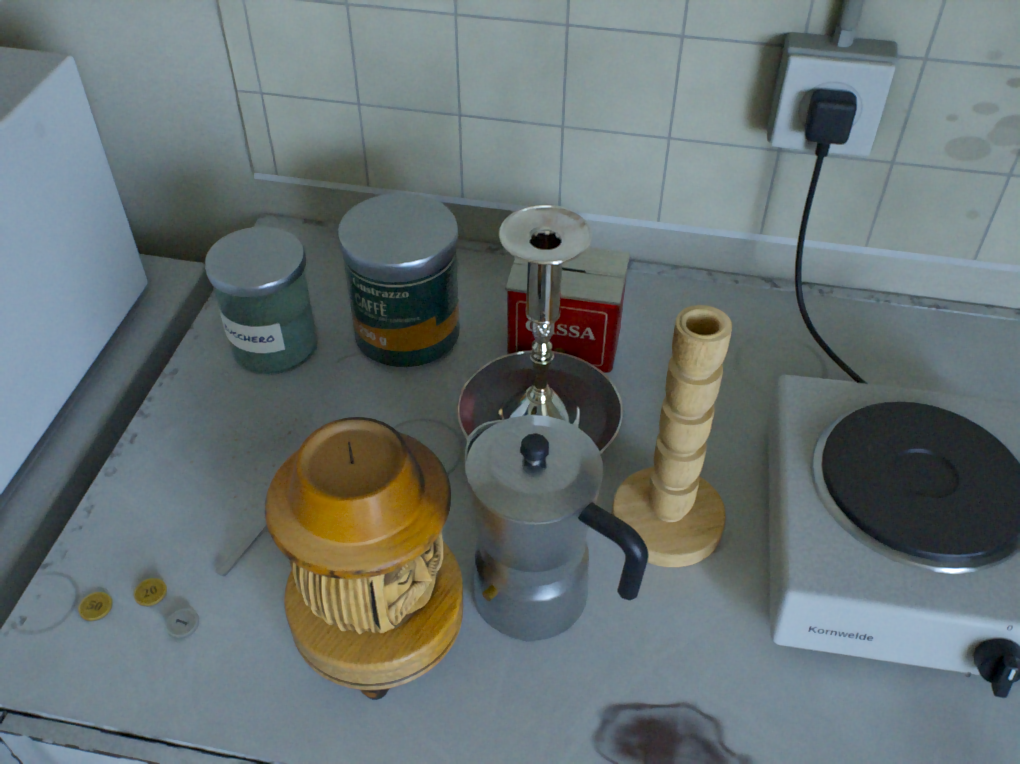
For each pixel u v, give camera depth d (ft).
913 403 2.682
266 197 3.633
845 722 2.334
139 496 2.784
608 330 2.973
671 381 2.297
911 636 2.327
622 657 2.449
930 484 2.502
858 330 3.250
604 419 2.898
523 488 2.139
